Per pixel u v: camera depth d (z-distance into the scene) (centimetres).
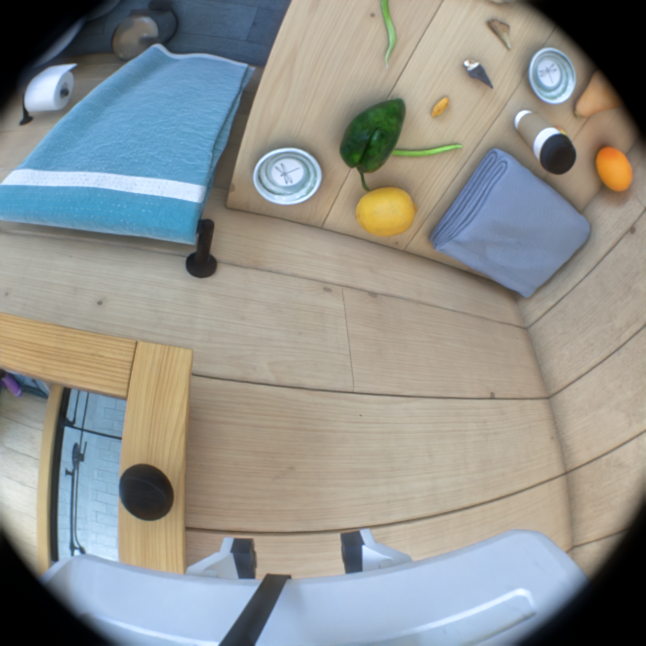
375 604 7.9
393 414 42.9
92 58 76.0
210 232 39.1
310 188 48.4
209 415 34.7
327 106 39.1
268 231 52.7
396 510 35.6
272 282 47.4
